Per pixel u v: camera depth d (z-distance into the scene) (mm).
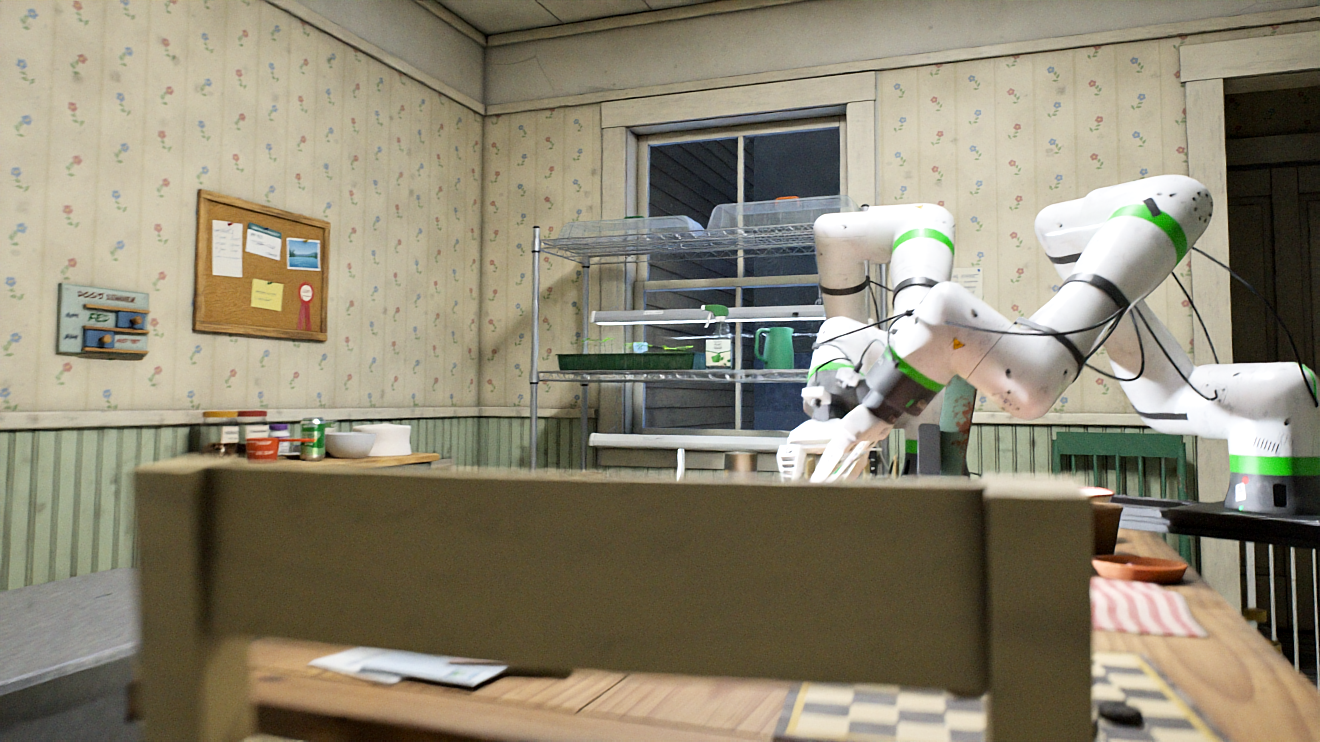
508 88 4170
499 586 380
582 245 3416
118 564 2464
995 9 3449
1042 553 334
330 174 3262
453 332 3951
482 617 382
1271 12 3114
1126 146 3262
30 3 2280
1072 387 3274
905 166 3528
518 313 4078
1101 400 3239
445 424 3869
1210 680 790
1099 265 1419
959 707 705
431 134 3829
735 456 2108
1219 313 3112
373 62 3492
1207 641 919
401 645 393
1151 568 1199
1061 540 332
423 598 391
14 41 2242
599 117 3999
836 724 666
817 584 356
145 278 2565
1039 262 3339
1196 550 3103
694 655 361
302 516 416
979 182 3429
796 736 642
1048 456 3282
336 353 3274
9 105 2228
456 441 3943
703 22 3858
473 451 4063
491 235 4152
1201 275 3138
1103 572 1243
